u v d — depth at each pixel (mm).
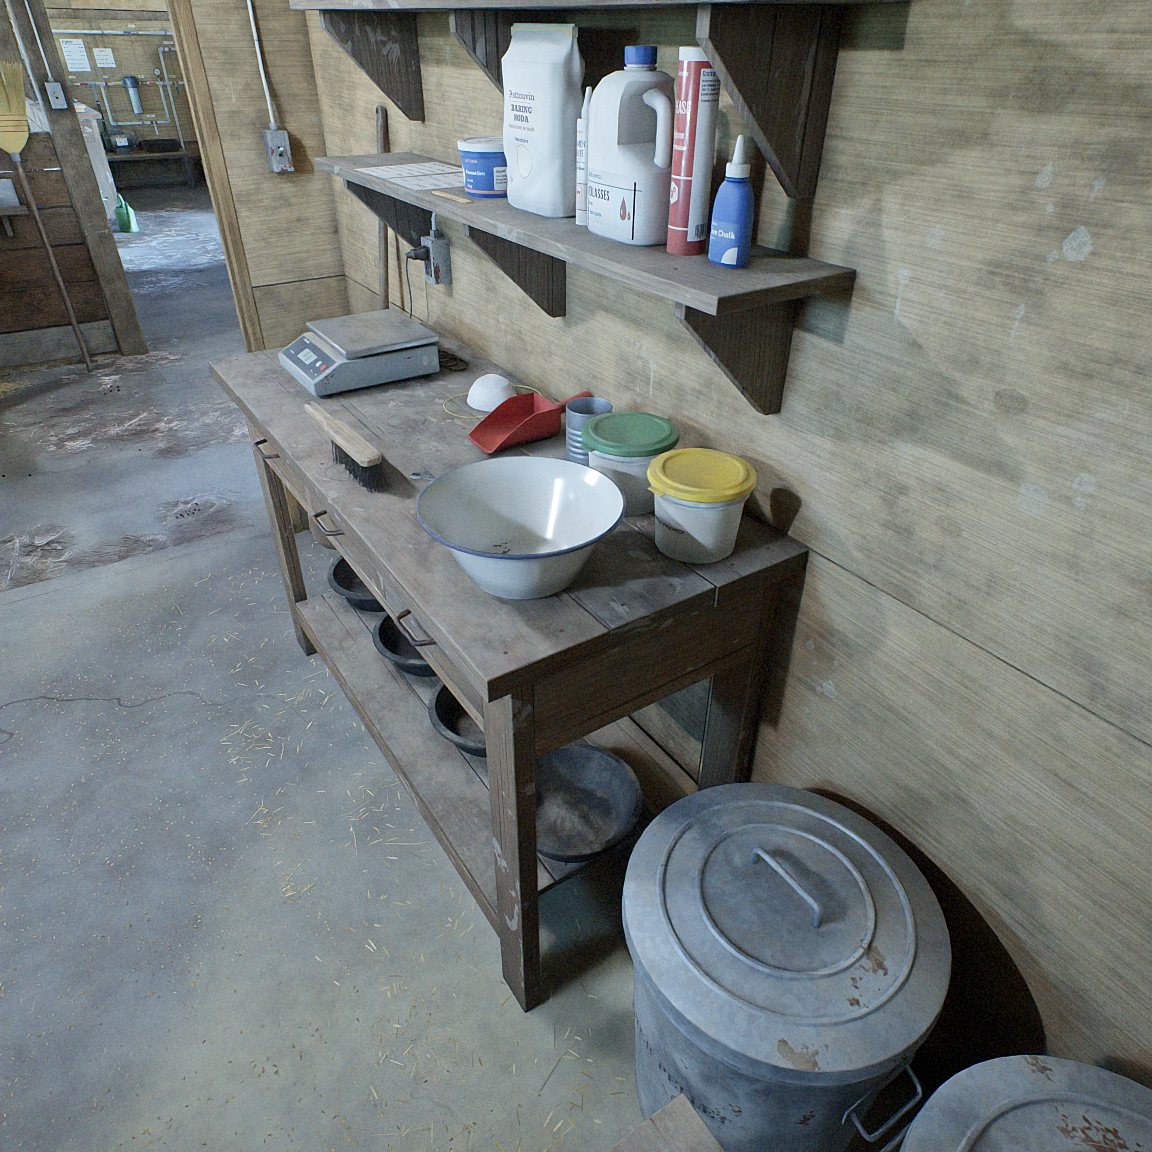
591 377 1665
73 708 2257
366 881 1806
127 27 8670
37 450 3619
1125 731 964
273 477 2124
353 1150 1382
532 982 1524
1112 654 945
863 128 1004
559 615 1145
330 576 2293
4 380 4311
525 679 1070
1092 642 960
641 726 1940
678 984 1076
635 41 1280
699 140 1056
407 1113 1427
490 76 1378
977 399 986
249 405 1774
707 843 1243
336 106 2332
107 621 2590
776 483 1312
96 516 3140
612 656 1200
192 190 9179
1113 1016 1097
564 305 1658
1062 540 952
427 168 1796
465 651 1079
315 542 2985
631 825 1581
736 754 1554
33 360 4410
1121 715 959
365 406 1774
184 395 4166
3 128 3896
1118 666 944
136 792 2016
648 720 1902
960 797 1196
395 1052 1509
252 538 3011
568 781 1763
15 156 3952
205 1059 1501
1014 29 837
